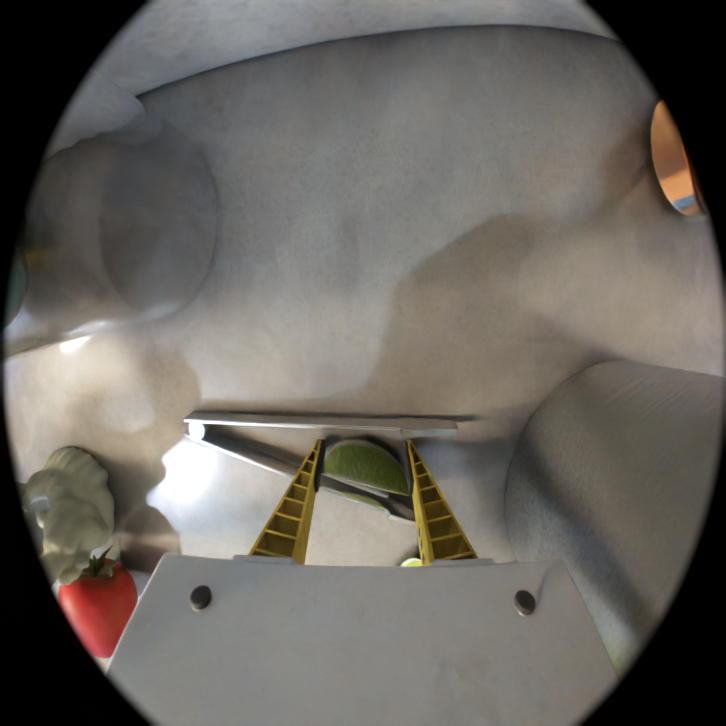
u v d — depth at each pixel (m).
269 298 0.189
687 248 0.182
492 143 0.174
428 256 0.185
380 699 0.067
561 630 0.078
